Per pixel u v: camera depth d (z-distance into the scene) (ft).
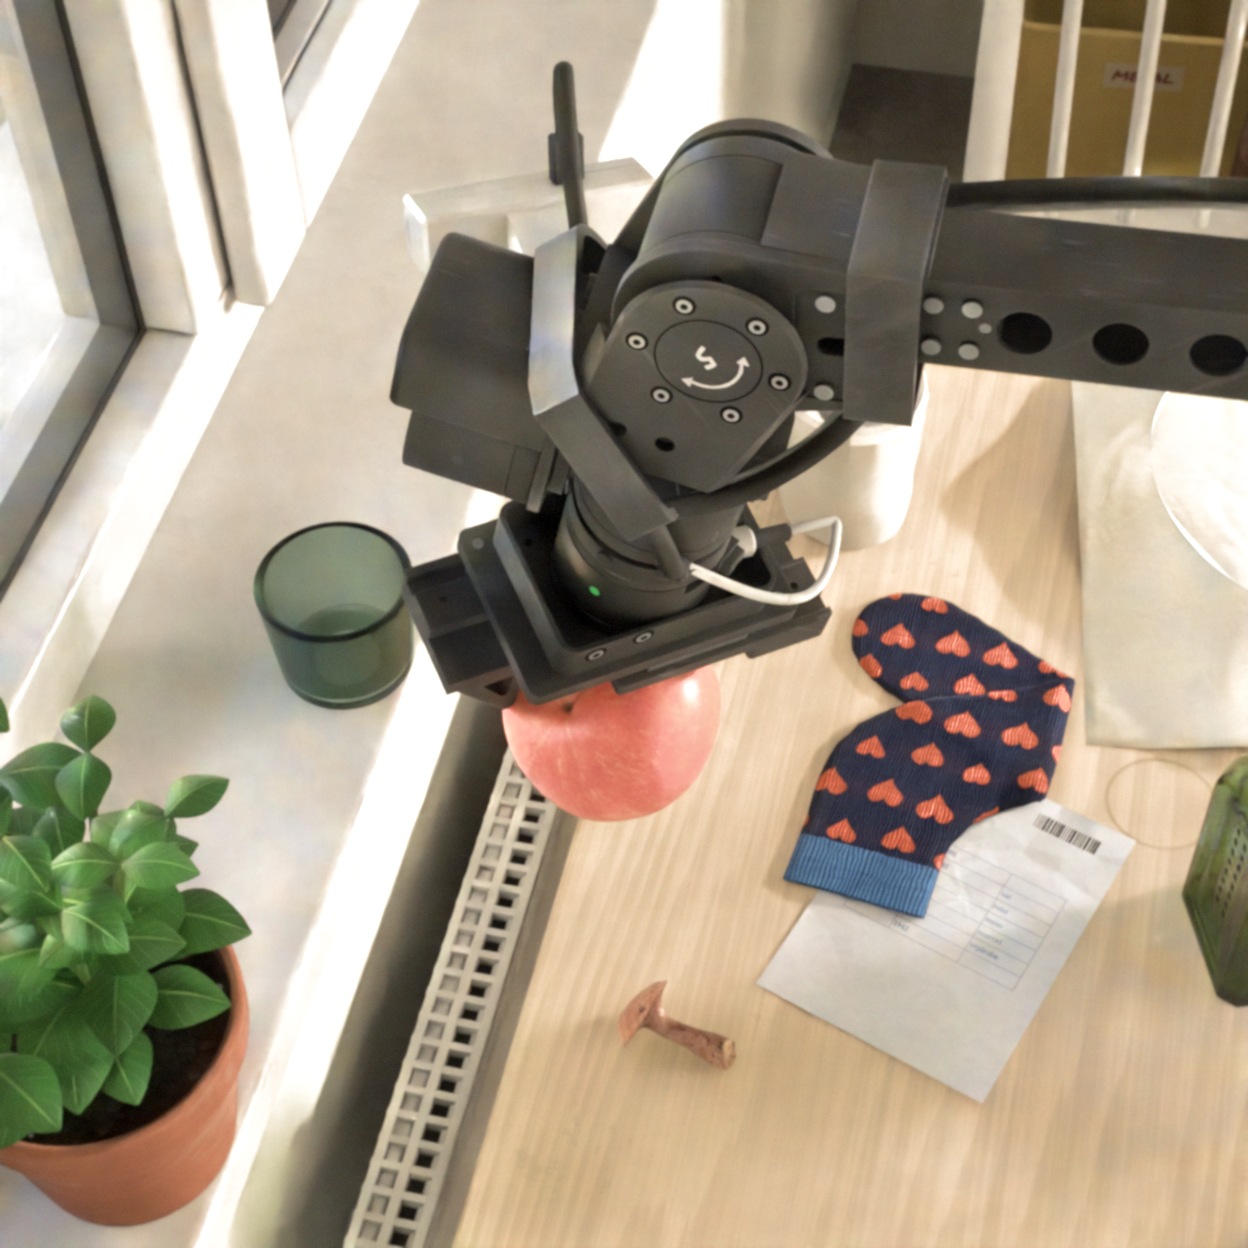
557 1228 3.428
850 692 4.076
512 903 3.971
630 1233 3.420
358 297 3.985
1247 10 5.841
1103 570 4.228
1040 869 3.820
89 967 2.545
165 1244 2.851
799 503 4.249
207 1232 2.870
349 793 3.294
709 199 2.102
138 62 3.274
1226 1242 3.388
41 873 2.296
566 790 2.744
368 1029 3.908
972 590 4.225
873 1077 3.579
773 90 7.028
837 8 8.375
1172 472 4.303
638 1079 3.586
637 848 3.870
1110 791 3.923
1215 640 4.073
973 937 3.737
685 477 2.220
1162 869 3.817
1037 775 3.915
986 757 3.955
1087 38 7.565
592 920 3.779
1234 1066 3.576
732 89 6.213
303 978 3.110
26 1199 2.894
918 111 9.003
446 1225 3.623
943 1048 3.606
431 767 4.051
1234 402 4.435
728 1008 3.665
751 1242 3.406
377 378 3.852
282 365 3.878
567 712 2.735
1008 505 4.361
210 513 3.659
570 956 3.735
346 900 3.257
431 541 3.608
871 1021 3.641
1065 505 4.358
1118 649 4.118
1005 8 5.870
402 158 4.231
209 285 3.683
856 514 4.202
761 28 6.564
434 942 4.302
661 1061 3.606
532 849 4.012
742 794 3.937
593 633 2.583
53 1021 2.493
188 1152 2.743
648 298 2.050
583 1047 3.625
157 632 3.500
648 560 2.419
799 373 2.078
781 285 2.051
